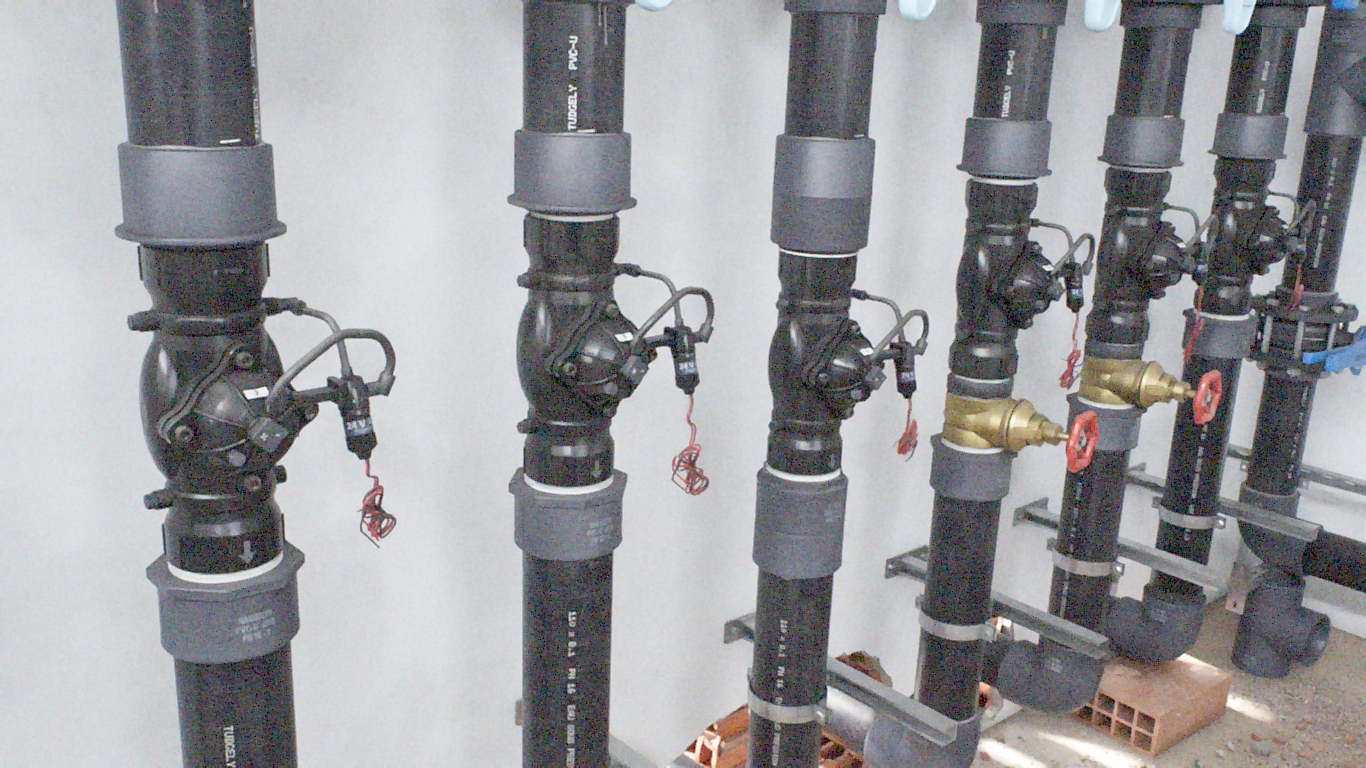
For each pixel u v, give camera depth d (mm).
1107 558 2322
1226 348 2472
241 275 1088
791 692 1786
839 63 1538
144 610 1364
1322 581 3235
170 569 1169
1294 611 2904
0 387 1213
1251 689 2894
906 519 2299
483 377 1591
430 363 1533
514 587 1709
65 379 1251
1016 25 1787
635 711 1931
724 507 1957
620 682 1894
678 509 1888
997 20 1792
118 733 1378
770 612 1766
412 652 1619
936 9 2012
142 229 1050
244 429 1070
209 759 1199
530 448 1419
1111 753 2615
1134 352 2213
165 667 1396
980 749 2611
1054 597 2382
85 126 1208
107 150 1227
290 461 1438
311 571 1491
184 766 1225
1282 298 2765
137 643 1368
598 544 1432
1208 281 2454
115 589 1337
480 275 1551
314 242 1394
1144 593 2695
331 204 1397
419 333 1513
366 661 1575
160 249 1064
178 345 1089
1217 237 2432
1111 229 2161
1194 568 2305
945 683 2089
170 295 1073
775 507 1710
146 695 1389
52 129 1189
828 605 1775
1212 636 3154
